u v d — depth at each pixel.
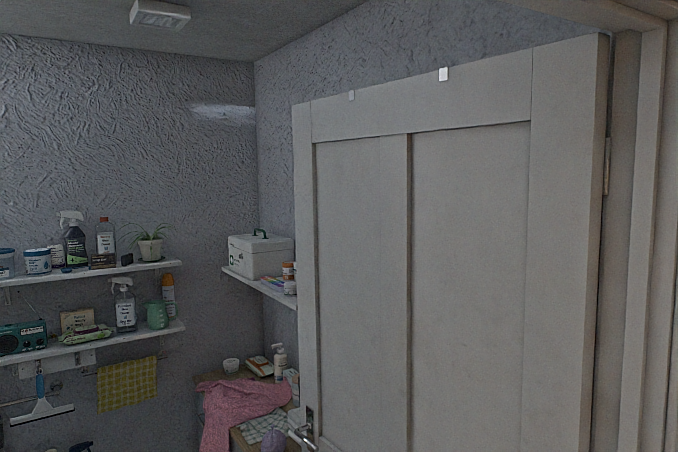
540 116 0.766
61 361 1.801
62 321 1.870
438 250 0.990
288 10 1.531
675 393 0.680
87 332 1.843
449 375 0.995
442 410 1.020
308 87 1.820
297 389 1.883
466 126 0.888
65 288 1.909
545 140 0.763
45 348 1.780
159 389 2.153
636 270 0.695
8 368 1.828
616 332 0.739
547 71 0.750
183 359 2.201
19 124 1.775
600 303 0.763
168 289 2.065
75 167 1.889
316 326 1.394
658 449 0.699
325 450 1.407
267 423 1.765
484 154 0.877
